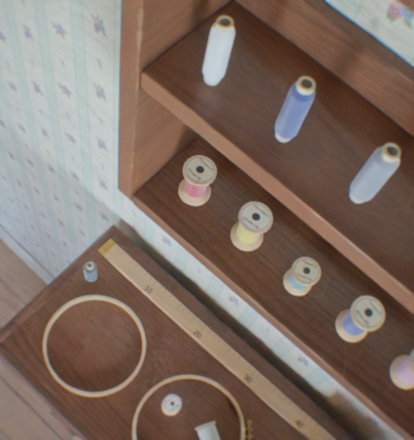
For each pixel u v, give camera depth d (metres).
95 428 0.858
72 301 0.922
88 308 0.929
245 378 0.904
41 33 0.736
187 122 0.409
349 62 0.405
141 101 0.442
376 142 0.404
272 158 0.389
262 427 0.886
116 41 0.626
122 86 0.433
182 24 0.407
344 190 0.385
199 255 0.559
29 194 1.332
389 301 0.558
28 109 0.959
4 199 1.558
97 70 0.701
